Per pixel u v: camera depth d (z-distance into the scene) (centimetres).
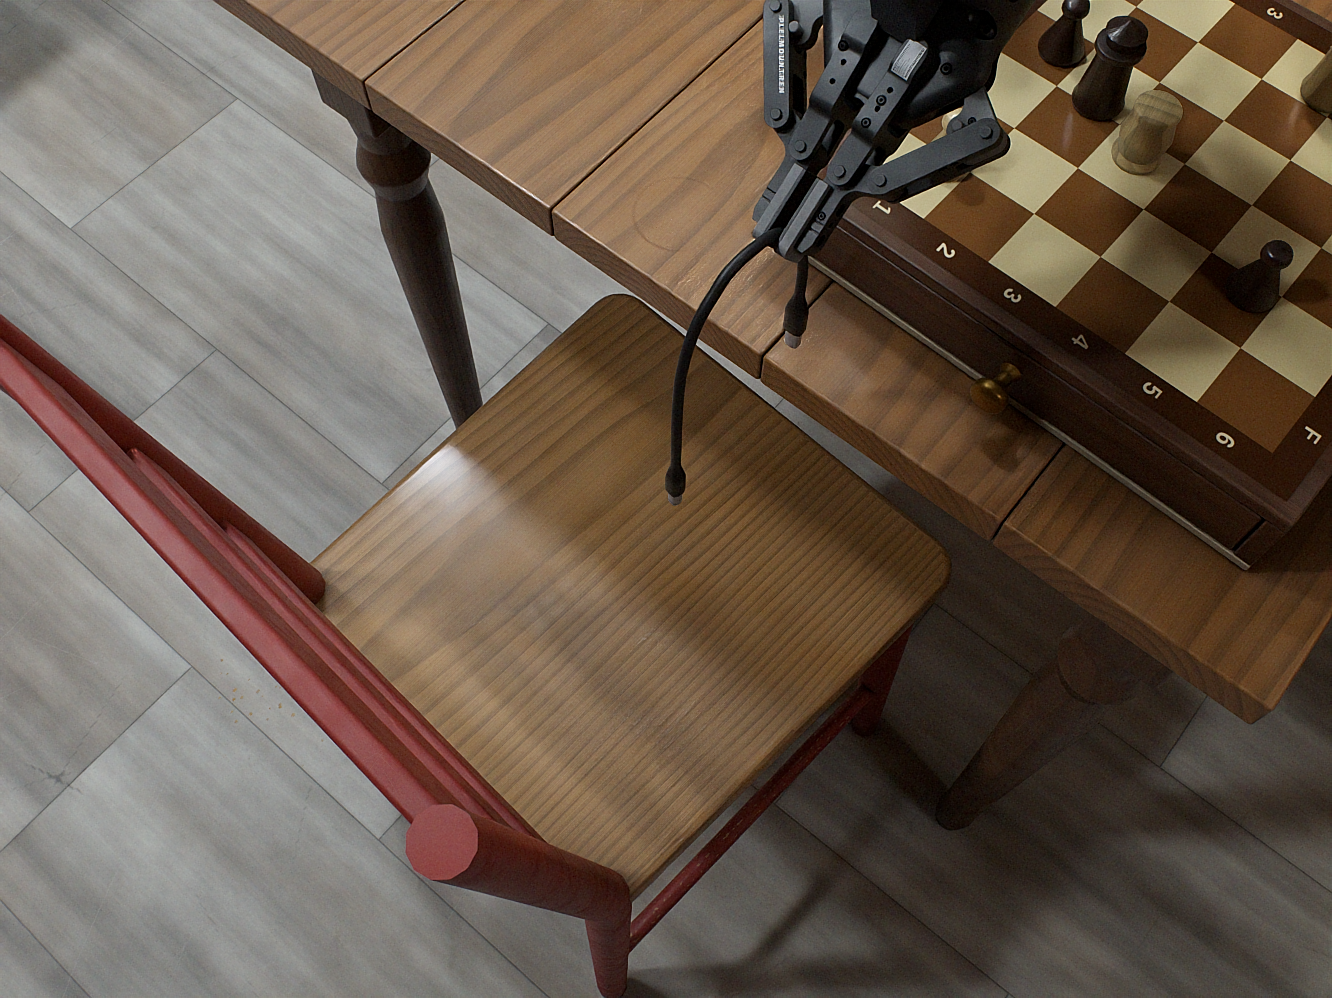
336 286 165.6
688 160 80.5
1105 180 72.0
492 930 130.3
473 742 93.8
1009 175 72.1
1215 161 72.6
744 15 86.1
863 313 75.4
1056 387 68.1
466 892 131.9
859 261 72.7
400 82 83.4
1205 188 71.8
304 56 86.8
